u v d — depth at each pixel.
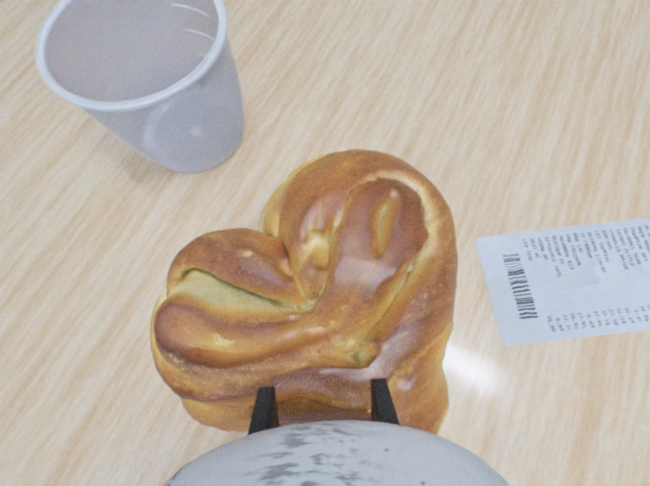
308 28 0.236
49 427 0.158
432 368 0.125
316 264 0.131
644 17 0.230
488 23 0.232
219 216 0.191
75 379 0.165
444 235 0.142
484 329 0.167
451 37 0.229
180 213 0.192
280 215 0.140
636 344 0.163
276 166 0.200
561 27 0.229
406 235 0.134
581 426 0.152
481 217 0.186
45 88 0.225
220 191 0.196
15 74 0.229
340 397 0.118
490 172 0.195
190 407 0.145
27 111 0.219
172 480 0.056
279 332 0.128
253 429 0.074
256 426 0.075
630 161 0.195
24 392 0.163
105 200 0.196
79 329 0.172
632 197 0.187
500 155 0.198
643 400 0.155
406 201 0.139
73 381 0.164
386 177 0.146
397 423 0.073
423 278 0.134
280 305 0.135
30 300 0.178
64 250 0.187
